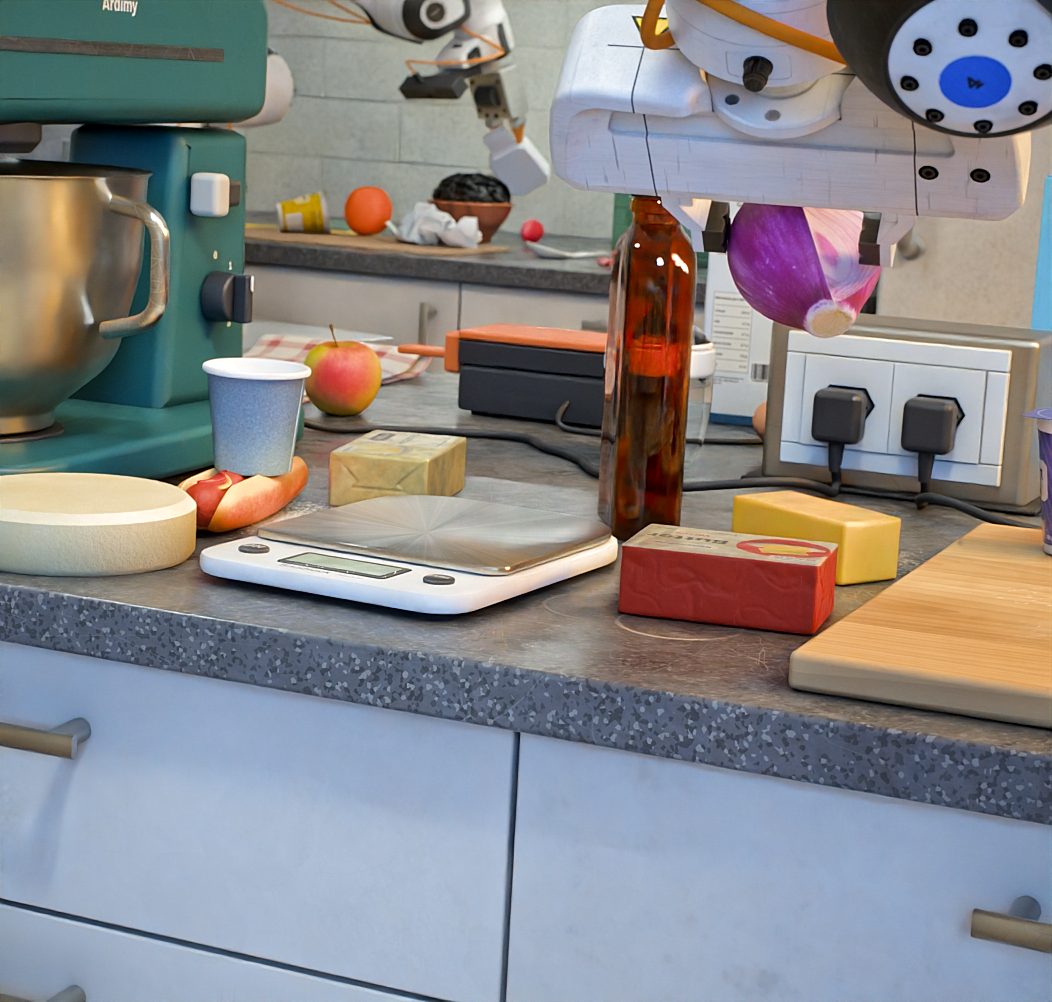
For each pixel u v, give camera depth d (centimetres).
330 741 112.8
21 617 116.5
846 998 103.6
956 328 154.9
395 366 202.2
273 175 414.3
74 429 144.2
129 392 155.0
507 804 109.3
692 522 142.7
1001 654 104.9
